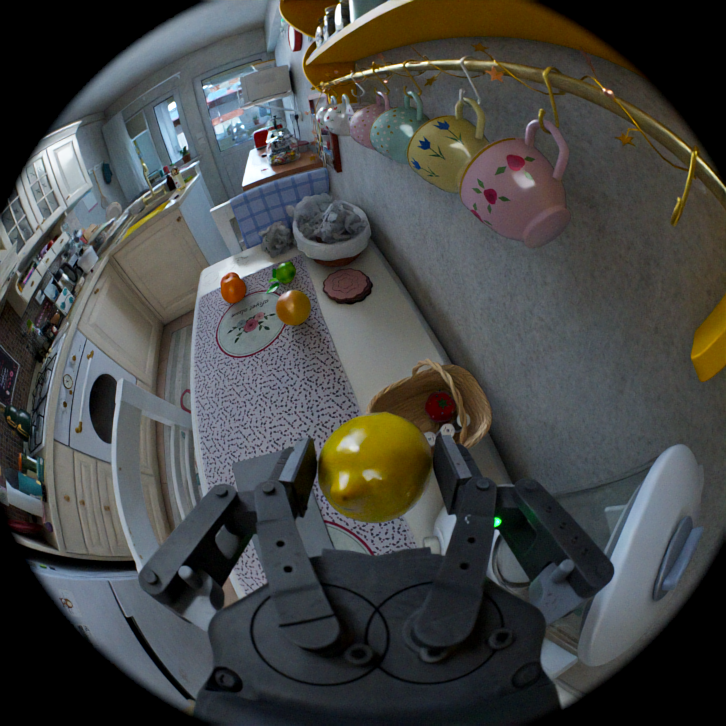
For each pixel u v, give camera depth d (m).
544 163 0.097
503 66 0.053
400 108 0.183
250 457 0.434
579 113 0.066
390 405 0.464
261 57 0.837
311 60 0.214
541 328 0.264
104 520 0.426
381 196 0.573
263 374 0.519
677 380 0.083
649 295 0.102
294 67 0.637
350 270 0.637
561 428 0.266
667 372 0.096
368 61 0.238
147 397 0.397
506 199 0.120
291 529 0.057
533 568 0.050
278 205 0.754
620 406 0.161
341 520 0.378
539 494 0.067
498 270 0.305
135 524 0.222
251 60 0.824
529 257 0.239
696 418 0.057
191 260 1.293
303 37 0.309
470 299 0.404
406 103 0.175
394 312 0.582
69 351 0.515
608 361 0.171
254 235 0.796
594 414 0.202
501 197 0.121
